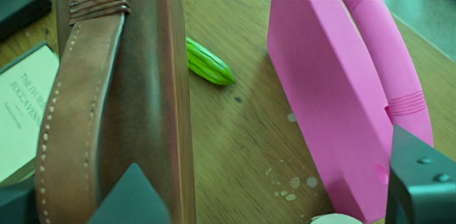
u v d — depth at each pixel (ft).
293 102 1.551
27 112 1.559
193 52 1.609
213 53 1.742
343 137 1.121
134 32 0.498
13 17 1.733
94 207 0.366
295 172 1.502
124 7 0.474
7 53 1.788
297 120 1.572
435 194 0.305
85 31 0.459
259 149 1.546
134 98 0.499
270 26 1.561
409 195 0.311
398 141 0.452
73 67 0.424
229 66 1.711
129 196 0.337
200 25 1.808
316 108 1.285
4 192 0.359
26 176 1.533
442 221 0.299
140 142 0.502
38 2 1.768
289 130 1.574
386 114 0.924
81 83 0.408
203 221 1.441
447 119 1.565
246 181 1.495
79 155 0.369
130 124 0.497
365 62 0.985
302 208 1.445
